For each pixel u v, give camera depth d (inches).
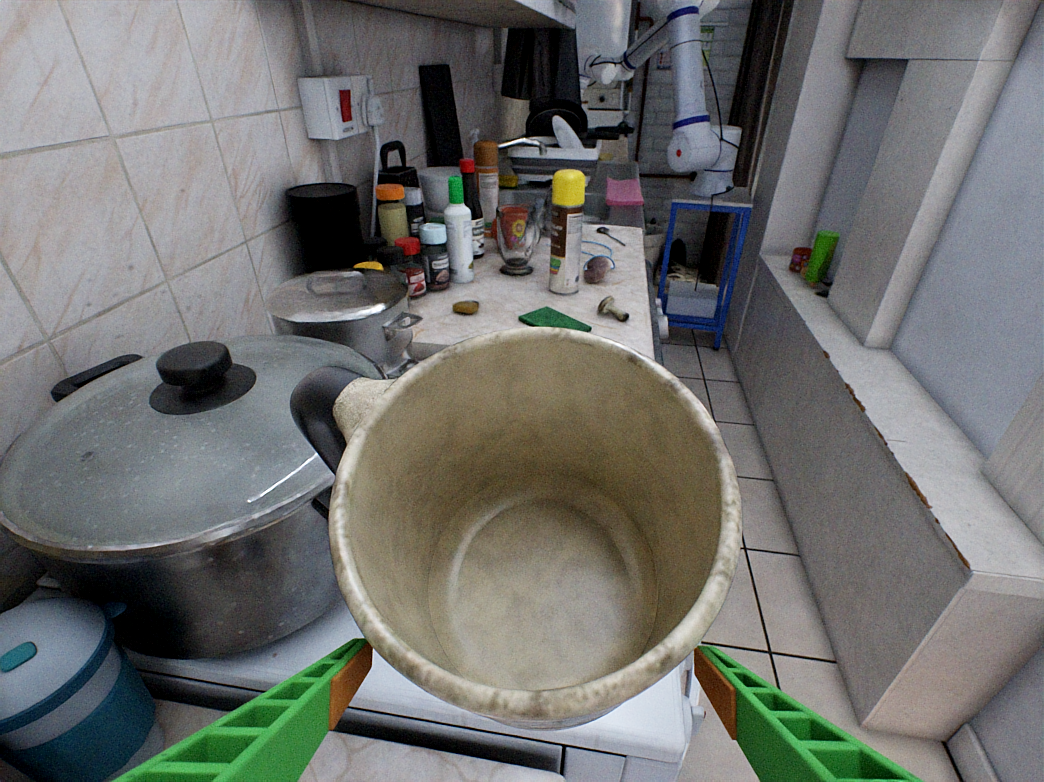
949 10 51.57
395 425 5.73
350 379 5.69
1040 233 41.84
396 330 24.62
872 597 47.15
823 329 66.37
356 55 38.93
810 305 72.70
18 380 18.13
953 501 40.89
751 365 90.57
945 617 38.22
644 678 3.89
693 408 5.22
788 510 68.29
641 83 126.71
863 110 74.24
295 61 31.77
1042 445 38.02
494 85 81.28
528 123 79.53
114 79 20.57
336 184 32.85
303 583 15.56
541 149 61.21
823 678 51.09
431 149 56.59
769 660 52.56
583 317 35.48
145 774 2.78
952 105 49.74
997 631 38.17
